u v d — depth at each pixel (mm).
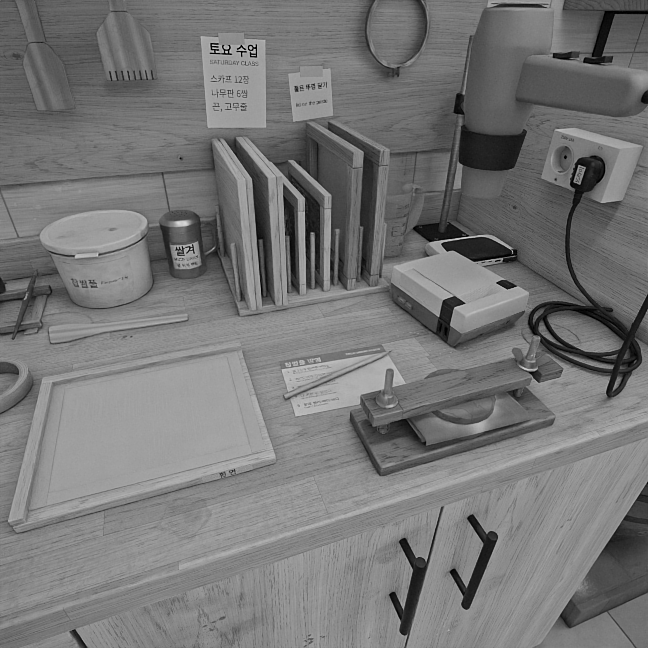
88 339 648
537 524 642
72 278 682
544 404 529
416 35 793
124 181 779
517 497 573
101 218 739
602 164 621
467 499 531
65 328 663
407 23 777
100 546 399
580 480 609
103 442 479
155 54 684
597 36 925
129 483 437
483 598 734
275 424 519
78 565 385
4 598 363
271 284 700
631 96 394
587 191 638
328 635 609
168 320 683
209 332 666
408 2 760
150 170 768
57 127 692
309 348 637
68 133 701
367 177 725
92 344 639
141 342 644
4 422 517
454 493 470
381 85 819
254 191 695
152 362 577
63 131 697
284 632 559
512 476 492
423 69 829
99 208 789
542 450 492
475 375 499
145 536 407
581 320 703
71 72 662
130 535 408
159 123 734
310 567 494
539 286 789
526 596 804
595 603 1103
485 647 892
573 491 622
